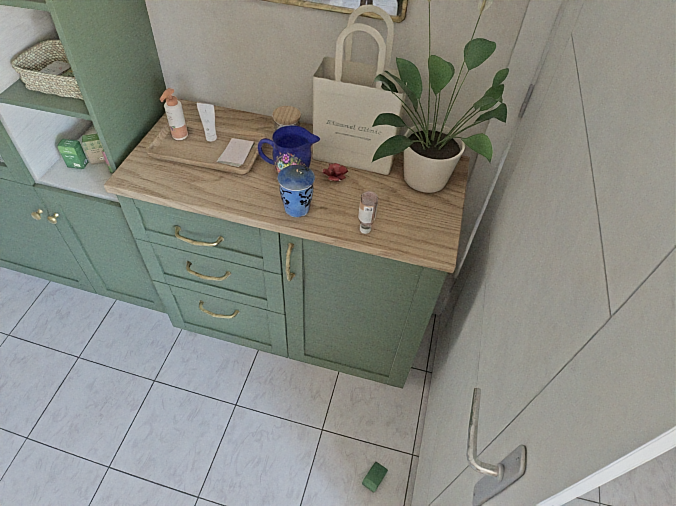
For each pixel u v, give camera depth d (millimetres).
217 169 1260
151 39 1312
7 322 1883
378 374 1656
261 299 1472
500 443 758
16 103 1221
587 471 454
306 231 1143
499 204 1267
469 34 1124
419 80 1130
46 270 1883
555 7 1017
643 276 439
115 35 1162
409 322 1354
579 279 596
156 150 1294
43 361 1787
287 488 1554
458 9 1087
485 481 759
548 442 568
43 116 1403
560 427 544
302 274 1312
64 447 1592
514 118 1245
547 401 605
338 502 1535
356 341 1529
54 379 1744
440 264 1104
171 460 1589
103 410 1683
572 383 542
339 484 1570
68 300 1965
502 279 1028
